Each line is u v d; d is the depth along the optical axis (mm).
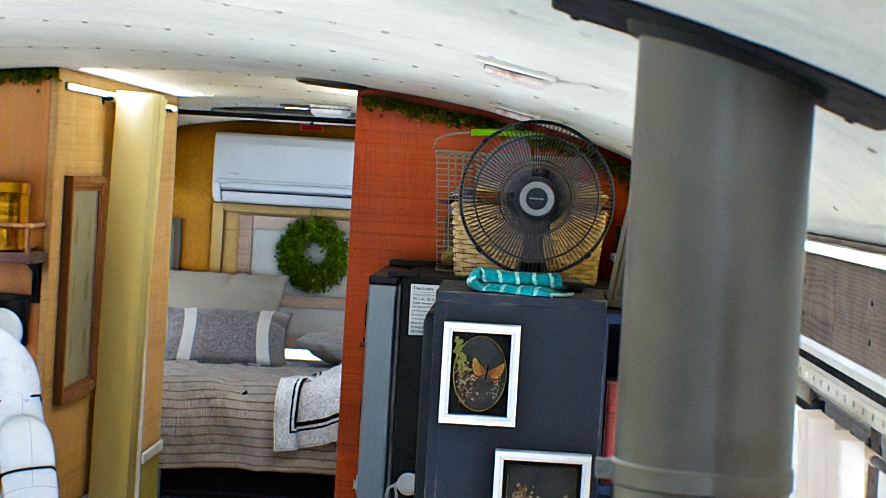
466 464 3889
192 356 8639
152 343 6502
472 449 3888
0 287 4970
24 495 3827
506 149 4088
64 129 5056
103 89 5500
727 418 1507
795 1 1156
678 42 1504
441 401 3851
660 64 1524
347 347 4949
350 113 6916
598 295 4034
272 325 8739
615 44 1845
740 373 1507
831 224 2814
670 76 1517
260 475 7777
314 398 7764
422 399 3919
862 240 2644
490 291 3888
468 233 4141
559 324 3876
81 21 3405
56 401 5105
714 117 1501
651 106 1531
